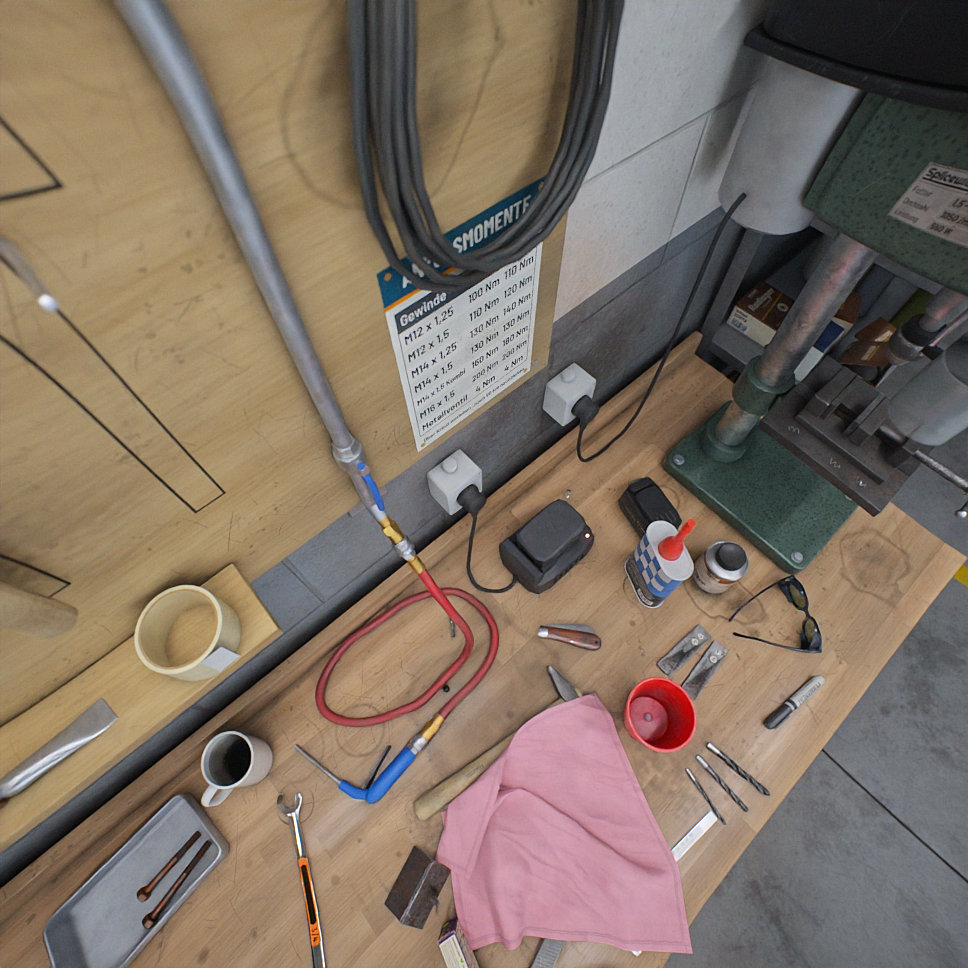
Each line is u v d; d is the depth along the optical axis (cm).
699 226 91.6
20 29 25.7
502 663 96.2
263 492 57.5
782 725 91.2
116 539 47.6
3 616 39.0
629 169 66.2
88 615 51.4
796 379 122.0
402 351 57.2
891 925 152.4
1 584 38.4
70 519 42.7
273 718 92.2
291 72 32.0
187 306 37.7
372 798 84.8
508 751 87.6
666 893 80.1
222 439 48.5
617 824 84.4
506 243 50.7
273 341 45.1
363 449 64.7
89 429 38.7
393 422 65.2
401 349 56.9
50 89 26.7
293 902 80.1
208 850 82.9
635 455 115.6
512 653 97.0
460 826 83.1
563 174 48.4
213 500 53.0
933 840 160.5
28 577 43.7
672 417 120.0
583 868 81.2
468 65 39.7
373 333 52.5
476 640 98.1
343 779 87.0
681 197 80.2
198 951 78.3
